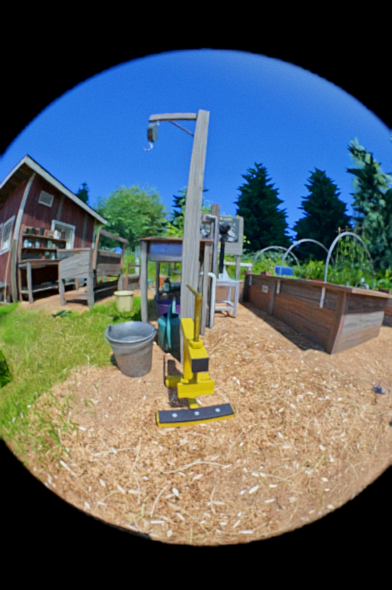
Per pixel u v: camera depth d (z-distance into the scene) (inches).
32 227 62.28
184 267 31.78
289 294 67.14
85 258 68.08
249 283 116.17
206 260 49.27
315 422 15.66
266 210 445.51
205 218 55.91
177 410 19.41
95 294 114.18
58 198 85.94
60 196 87.35
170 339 40.69
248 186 502.25
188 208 29.41
